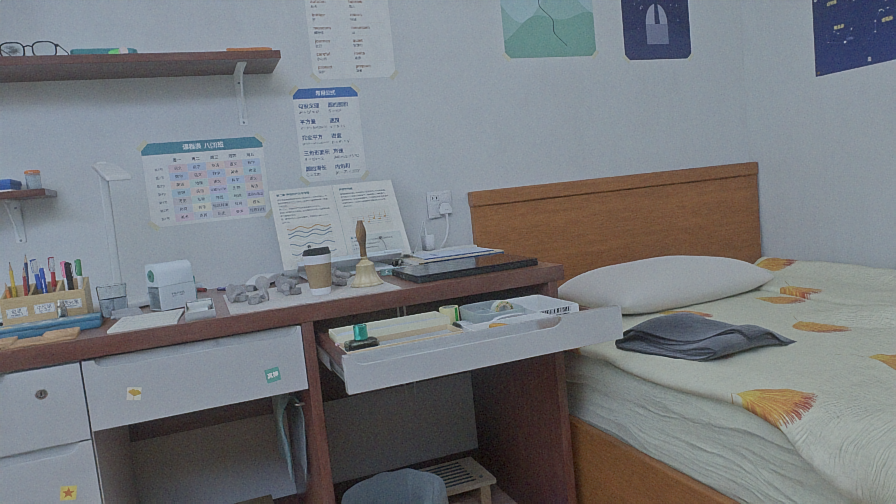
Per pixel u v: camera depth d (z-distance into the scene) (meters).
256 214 1.992
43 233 1.799
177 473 1.952
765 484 1.193
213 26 1.923
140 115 1.868
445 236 2.185
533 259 1.694
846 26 2.203
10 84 1.754
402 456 2.199
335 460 2.119
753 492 1.213
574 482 1.722
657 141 2.495
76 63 1.623
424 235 2.097
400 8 2.117
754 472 1.219
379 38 2.097
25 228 1.783
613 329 1.380
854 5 2.168
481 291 1.595
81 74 1.744
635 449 1.539
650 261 2.132
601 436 1.636
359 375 1.192
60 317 1.458
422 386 2.211
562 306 1.477
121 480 1.605
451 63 2.188
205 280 1.952
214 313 1.398
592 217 2.347
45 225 1.799
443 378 2.237
